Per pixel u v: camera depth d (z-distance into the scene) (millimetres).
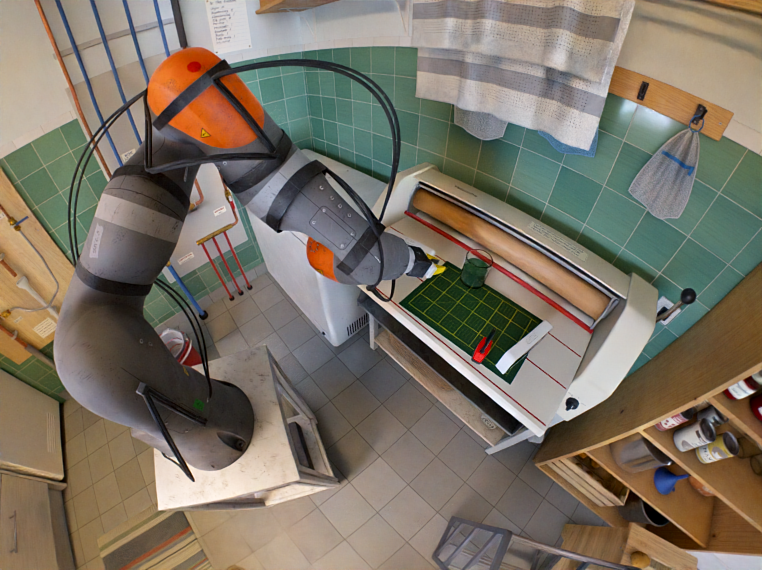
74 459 941
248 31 1009
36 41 417
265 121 339
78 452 978
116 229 253
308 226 418
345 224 427
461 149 958
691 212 435
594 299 613
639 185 503
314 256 504
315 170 410
